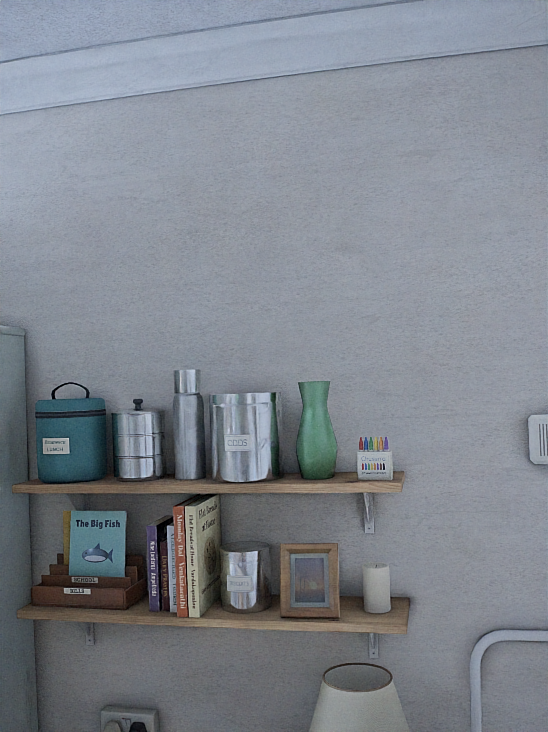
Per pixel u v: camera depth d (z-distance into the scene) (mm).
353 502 1728
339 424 1740
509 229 1665
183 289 1832
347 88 1754
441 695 1673
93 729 1858
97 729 1855
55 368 1903
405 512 1701
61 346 1901
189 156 1837
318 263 1760
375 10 1658
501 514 1655
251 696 1770
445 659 1673
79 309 1892
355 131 1748
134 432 1679
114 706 1844
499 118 1676
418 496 1696
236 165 1810
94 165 1893
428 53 1708
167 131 1852
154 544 1659
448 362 1688
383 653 1704
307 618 1568
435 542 1685
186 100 1842
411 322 1709
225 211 1813
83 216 1896
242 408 1602
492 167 1677
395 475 1630
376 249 1730
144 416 1686
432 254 1702
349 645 1722
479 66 1688
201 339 1819
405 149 1721
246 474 1598
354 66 1746
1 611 1744
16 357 1865
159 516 1832
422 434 1697
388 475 1556
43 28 1691
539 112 1657
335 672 1632
